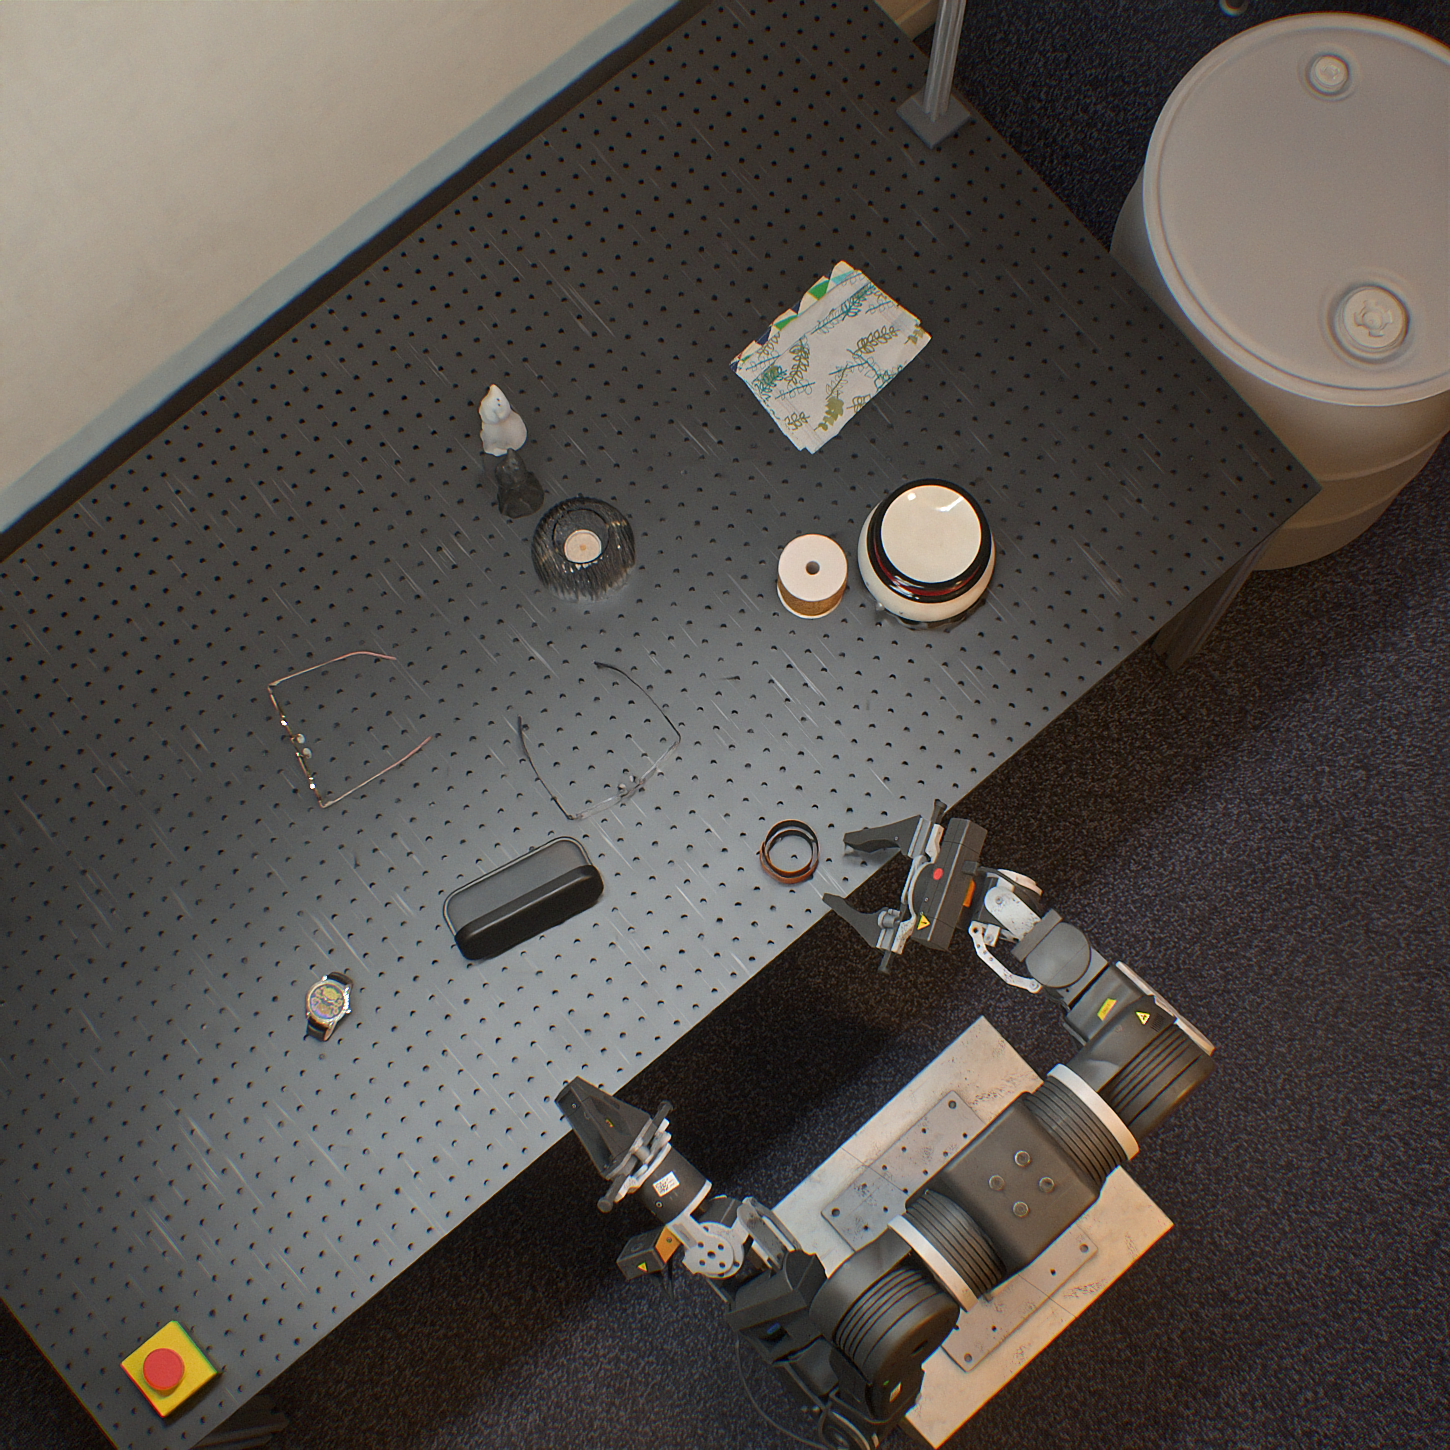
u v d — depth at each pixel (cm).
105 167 263.2
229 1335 283.2
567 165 308.1
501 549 299.1
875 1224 312.1
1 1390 354.4
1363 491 341.9
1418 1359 356.2
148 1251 283.7
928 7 386.4
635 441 301.6
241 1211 284.6
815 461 301.2
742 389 302.8
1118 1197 313.8
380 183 311.2
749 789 293.9
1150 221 310.4
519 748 294.7
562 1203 360.0
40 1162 285.5
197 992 289.2
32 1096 286.9
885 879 368.9
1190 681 374.5
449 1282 357.9
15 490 308.9
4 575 299.1
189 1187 285.1
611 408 302.3
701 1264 256.3
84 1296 282.7
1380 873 369.3
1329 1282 358.3
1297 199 311.0
